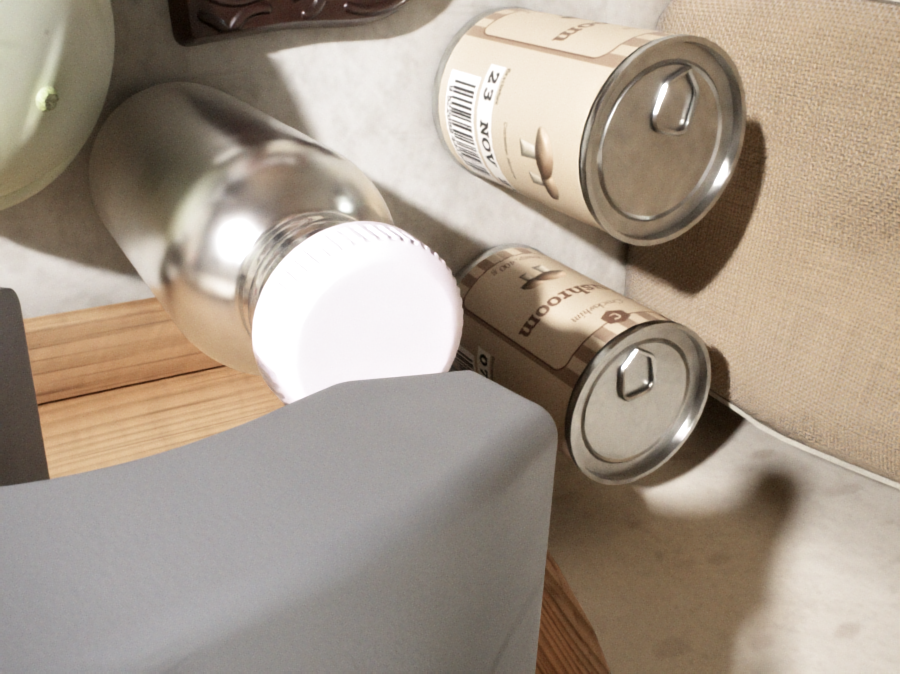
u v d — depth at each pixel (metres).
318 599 0.074
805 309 0.396
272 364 0.206
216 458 0.087
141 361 0.360
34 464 0.164
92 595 0.067
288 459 0.089
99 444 0.340
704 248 0.432
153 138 0.278
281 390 0.208
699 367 0.392
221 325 0.239
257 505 0.080
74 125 0.266
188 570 0.071
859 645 0.359
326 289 0.201
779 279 0.404
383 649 0.084
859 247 0.373
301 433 0.095
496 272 0.423
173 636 0.065
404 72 0.383
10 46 0.239
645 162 0.329
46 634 0.064
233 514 0.078
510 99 0.345
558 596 0.241
